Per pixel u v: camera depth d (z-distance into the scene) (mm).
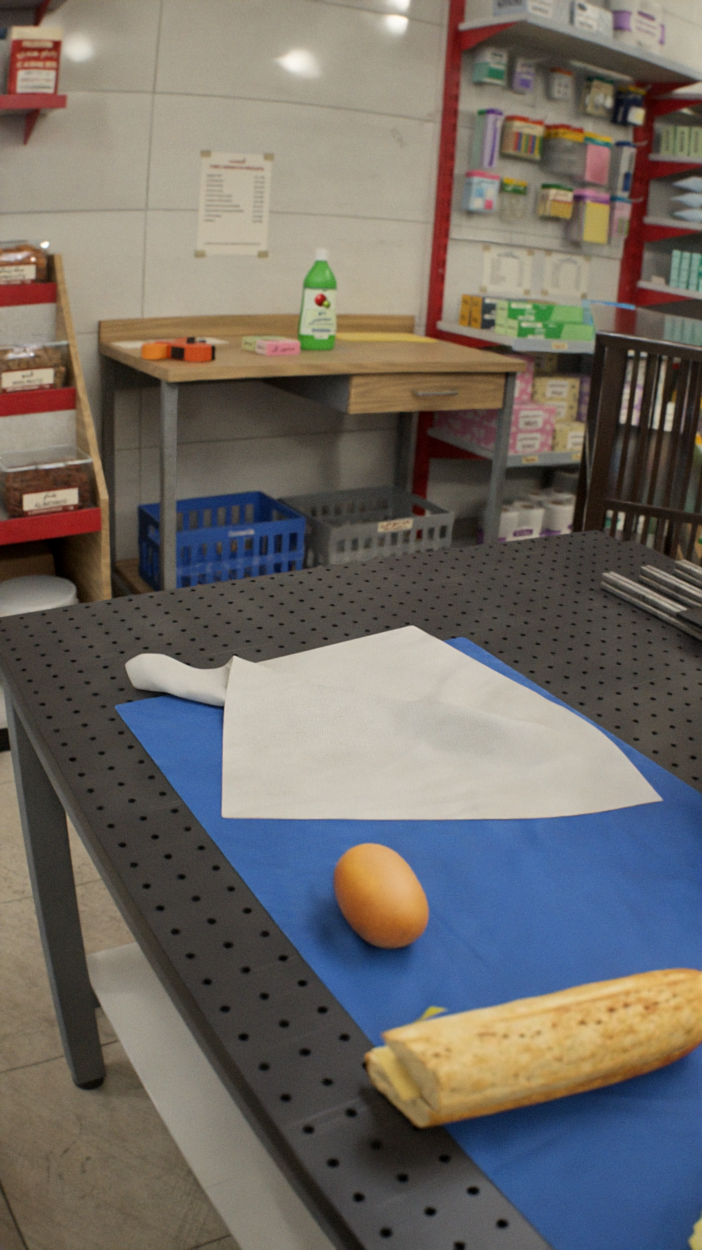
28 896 1668
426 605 1105
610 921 614
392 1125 453
